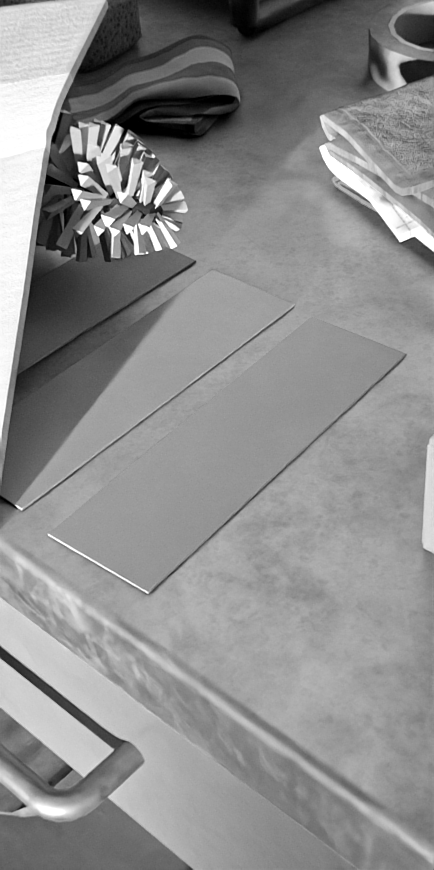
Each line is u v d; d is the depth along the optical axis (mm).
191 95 655
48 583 415
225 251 563
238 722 368
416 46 665
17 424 474
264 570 409
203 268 553
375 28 687
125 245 529
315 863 416
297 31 750
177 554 415
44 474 451
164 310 527
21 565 424
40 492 443
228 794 437
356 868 395
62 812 460
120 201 487
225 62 679
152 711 410
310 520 426
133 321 525
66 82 520
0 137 511
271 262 553
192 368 494
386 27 687
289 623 391
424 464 444
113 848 1109
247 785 390
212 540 421
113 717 477
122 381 491
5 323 465
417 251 553
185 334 513
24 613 446
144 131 661
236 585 405
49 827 1130
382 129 559
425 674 372
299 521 426
